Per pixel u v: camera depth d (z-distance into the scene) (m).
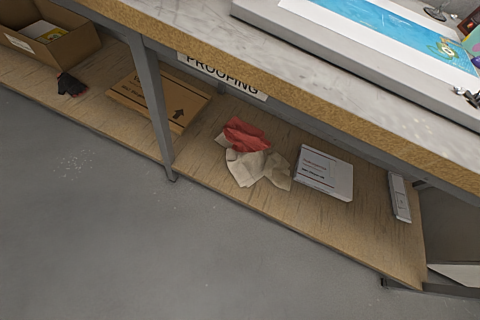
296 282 0.967
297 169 0.979
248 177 0.923
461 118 0.322
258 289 0.917
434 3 0.572
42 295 0.750
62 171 0.976
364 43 0.354
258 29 0.344
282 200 0.922
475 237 0.894
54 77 0.972
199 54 0.315
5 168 0.928
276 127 1.138
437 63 0.382
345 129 0.317
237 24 0.336
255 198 0.897
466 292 0.728
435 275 1.148
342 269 1.046
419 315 1.019
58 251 0.824
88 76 1.020
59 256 0.816
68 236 0.855
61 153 1.017
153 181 1.051
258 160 0.990
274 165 0.957
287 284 0.954
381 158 0.375
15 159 0.956
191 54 0.322
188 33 0.295
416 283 0.870
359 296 1.000
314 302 0.942
